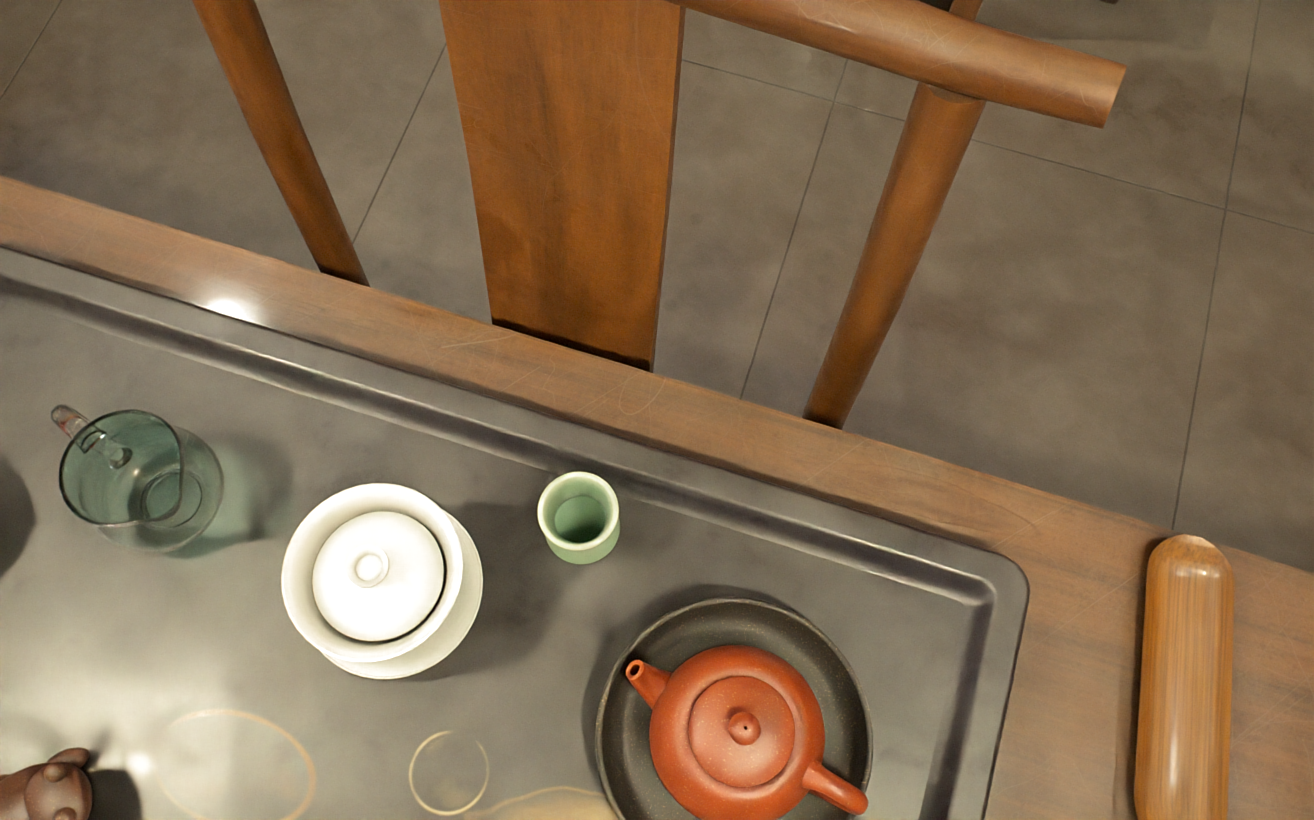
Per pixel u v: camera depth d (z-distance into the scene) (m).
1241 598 0.689
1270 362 1.527
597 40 0.557
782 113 1.652
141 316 0.686
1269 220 1.602
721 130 1.640
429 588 0.584
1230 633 0.668
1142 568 0.694
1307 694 0.669
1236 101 1.671
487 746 0.614
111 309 0.688
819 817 0.584
